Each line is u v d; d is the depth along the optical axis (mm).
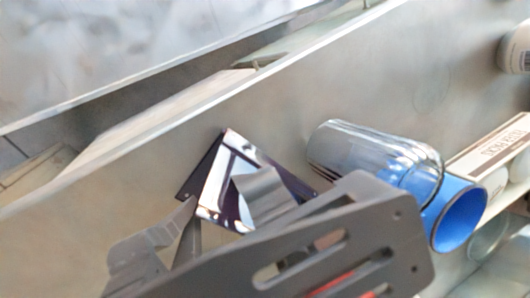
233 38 857
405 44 240
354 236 68
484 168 307
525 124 349
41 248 175
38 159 649
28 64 229
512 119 369
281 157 230
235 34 291
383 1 581
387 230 70
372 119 258
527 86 357
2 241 164
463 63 284
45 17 222
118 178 179
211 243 233
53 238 176
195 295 63
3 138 814
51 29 227
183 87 976
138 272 91
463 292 517
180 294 62
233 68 934
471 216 266
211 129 194
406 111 275
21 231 167
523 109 376
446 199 227
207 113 188
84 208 177
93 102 877
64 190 168
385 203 67
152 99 948
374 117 259
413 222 72
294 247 65
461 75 290
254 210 95
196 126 188
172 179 196
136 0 243
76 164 510
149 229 106
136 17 248
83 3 229
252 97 198
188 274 61
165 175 192
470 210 267
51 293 190
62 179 178
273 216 87
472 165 318
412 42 243
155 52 265
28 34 222
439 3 239
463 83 297
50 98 244
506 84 334
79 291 198
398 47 238
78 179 169
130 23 248
